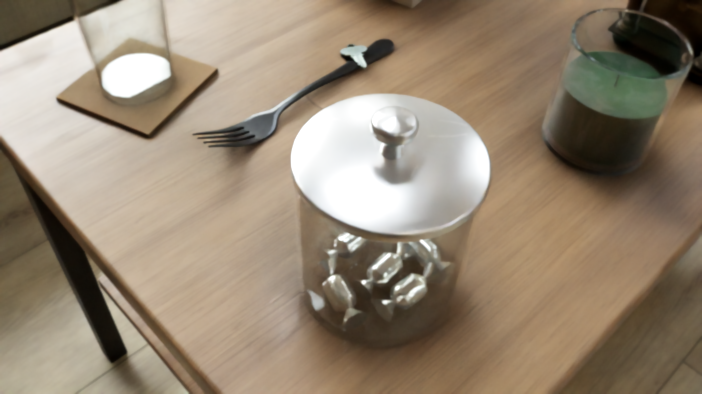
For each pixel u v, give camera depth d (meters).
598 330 0.402
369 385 0.375
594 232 0.453
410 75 0.559
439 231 0.315
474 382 0.377
